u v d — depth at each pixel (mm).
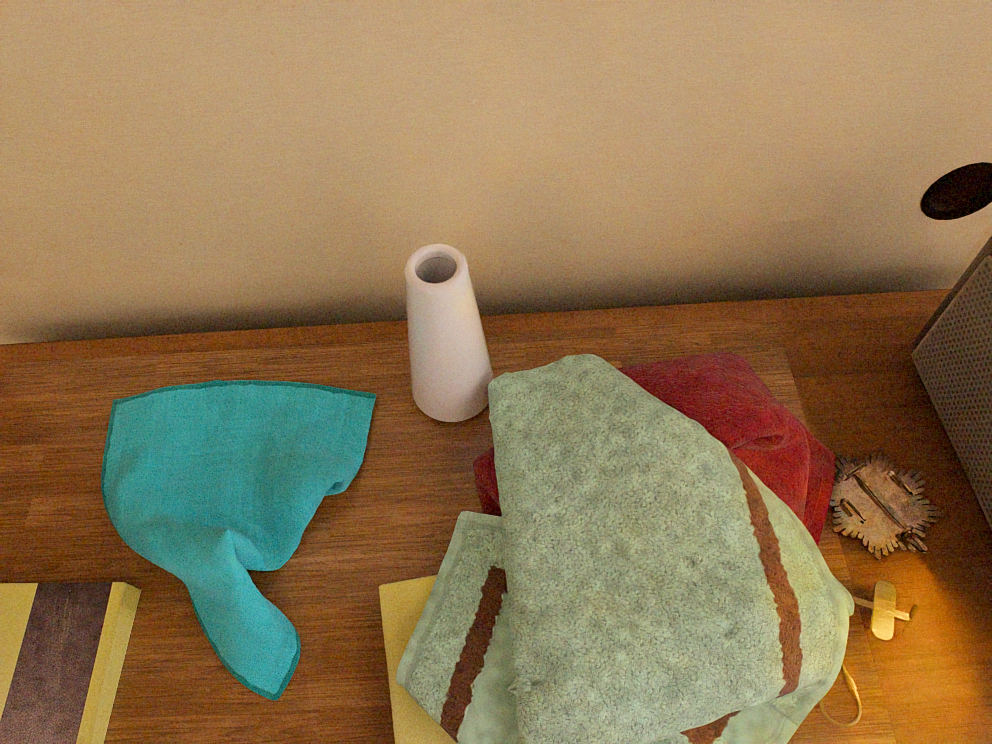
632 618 468
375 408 618
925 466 583
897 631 521
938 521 560
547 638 464
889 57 499
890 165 581
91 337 709
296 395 619
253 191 568
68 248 608
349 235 614
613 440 516
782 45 488
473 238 625
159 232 599
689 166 571
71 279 639
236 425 608
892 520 556
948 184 609
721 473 500
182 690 511
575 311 664
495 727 459
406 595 522
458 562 529
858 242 655
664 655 458
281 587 545
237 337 658
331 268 647
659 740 482
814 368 629
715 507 492
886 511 560
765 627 464
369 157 547
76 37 455
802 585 478
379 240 621
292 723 499
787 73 506
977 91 526
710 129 543
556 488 515
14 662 505
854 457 577
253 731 497
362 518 571
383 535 564
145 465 587
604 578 488
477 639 488
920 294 665
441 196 584
